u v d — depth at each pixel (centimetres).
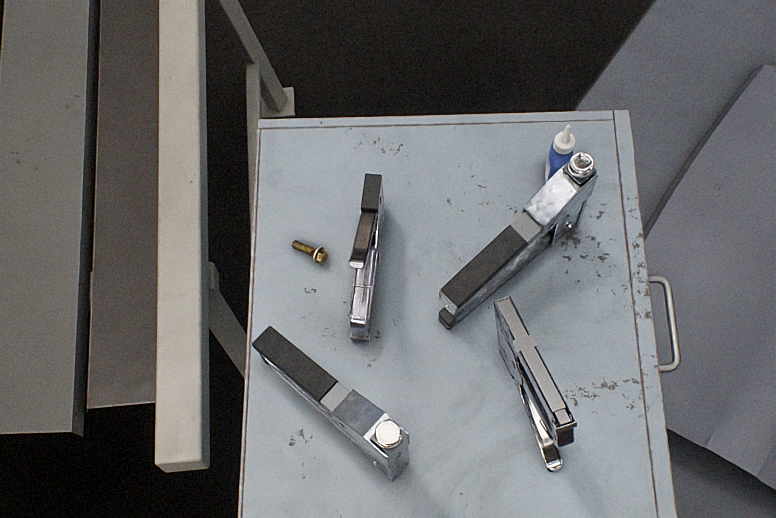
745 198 196.9
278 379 109.8
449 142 120.5
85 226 133.2
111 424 188.3
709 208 197.3
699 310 188.3
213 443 186.4
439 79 215.0
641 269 113.6
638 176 204.9
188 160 129.6
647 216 201.5
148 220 133.2
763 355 183.1
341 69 216.7
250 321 112.5
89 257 133.1
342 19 221.6
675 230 196.4
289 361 101.7
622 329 111.0
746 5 219.8
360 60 217.4
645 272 113.5
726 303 188.4
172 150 130.2
